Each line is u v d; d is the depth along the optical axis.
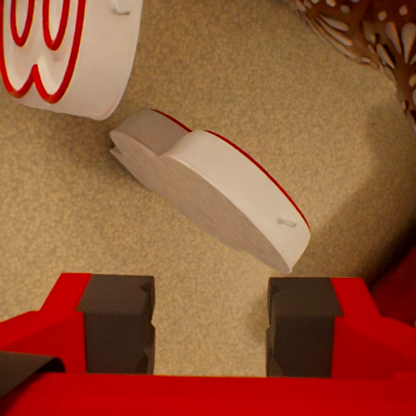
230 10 0.243
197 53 0.240
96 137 0.230
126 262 0.247
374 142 0.291
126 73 0.148
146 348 0.114
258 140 0.262
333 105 0.275
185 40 0.237
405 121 0.296
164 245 0.253
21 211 0.224
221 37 0.243
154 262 0.253
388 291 0.288
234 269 0.272
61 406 0.062
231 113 0.253
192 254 0.260
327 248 0.293
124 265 0.247
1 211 0.221
